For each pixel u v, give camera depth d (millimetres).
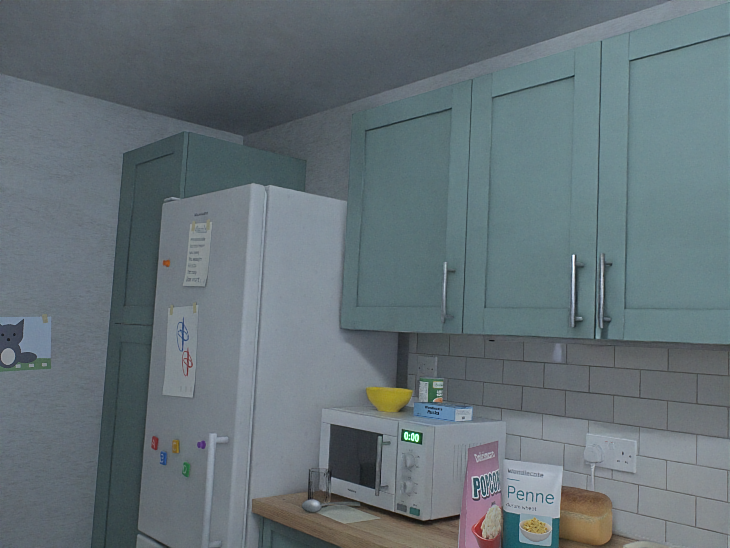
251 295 2173
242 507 2129
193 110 3191
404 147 2232
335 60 2525
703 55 1561
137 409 2825
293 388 2265
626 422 1942
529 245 1850
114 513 2887
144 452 2543
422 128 2181
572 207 1758
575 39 2190
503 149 1943
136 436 2809
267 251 2217
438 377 2324
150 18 2258
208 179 2802
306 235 2318
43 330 2913
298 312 2287
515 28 2195
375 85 2755
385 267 2243
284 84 2796
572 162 1770
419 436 1940
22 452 2846
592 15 2083
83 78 2846
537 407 2154
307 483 2289
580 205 1742
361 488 2090
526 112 1898
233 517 2108
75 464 2981
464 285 1994
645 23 2024
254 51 2482
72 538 2963
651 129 1634
